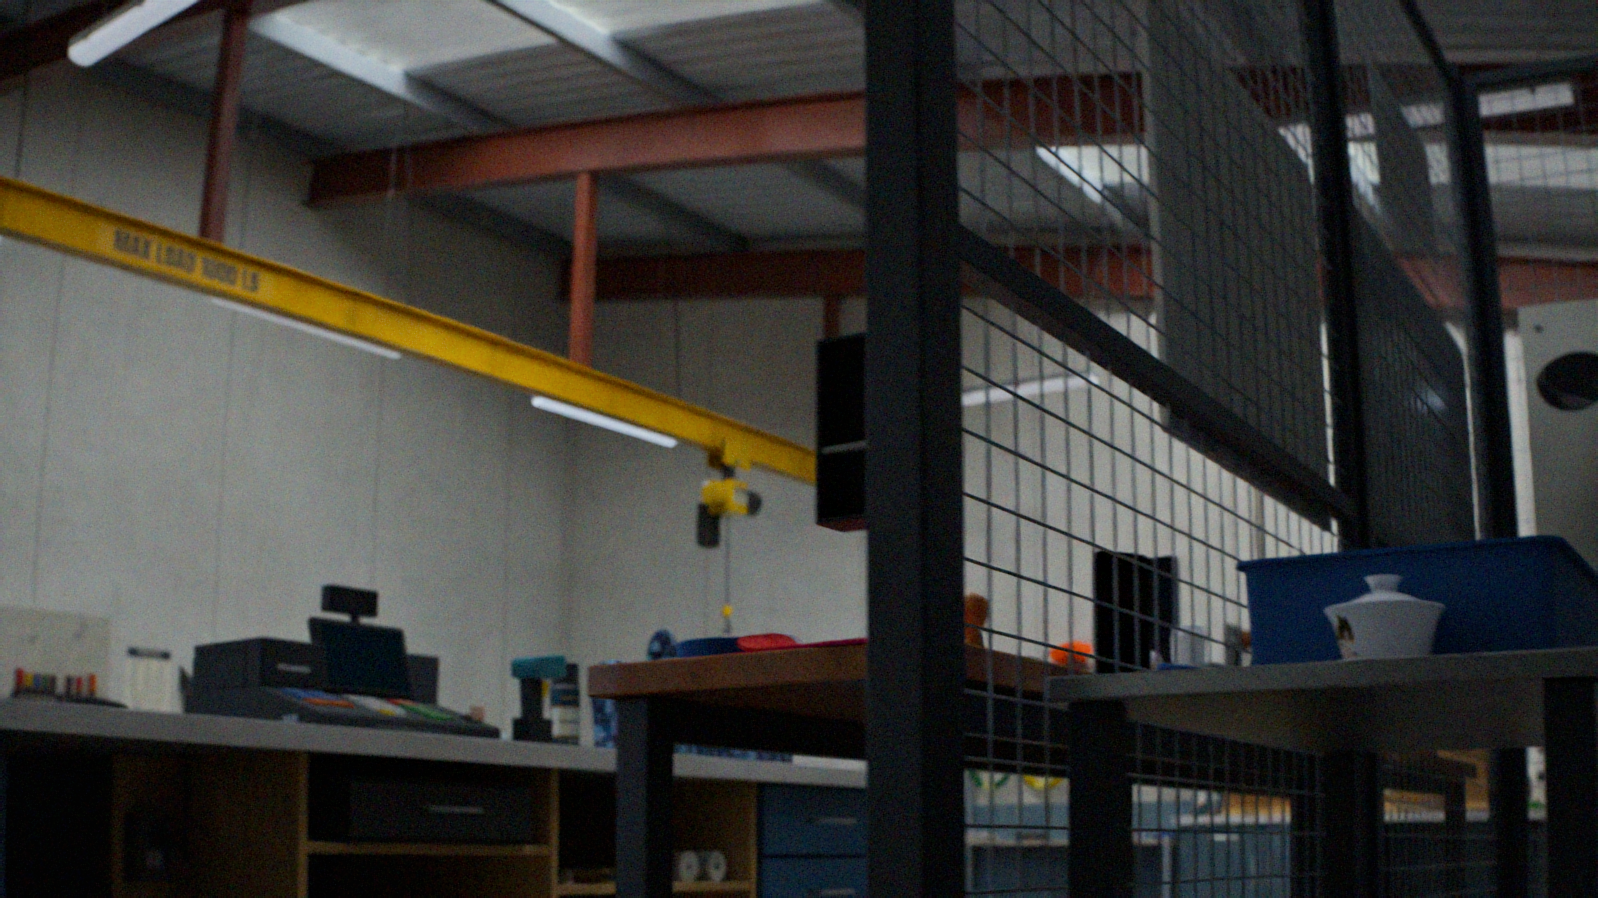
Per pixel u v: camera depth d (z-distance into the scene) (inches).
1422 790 114.22
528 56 306.41
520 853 116.21
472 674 426.97
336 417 388.79
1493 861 122.90
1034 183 54.40
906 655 44.77
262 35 291.47
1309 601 55.69
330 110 356.52
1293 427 81.06
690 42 289.17
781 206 393.99
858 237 407.75
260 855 101.21
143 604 340.63
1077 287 367.70
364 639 119.96
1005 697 50.33
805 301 415.75
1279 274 80.84
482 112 343.37
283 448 374.68
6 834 106.07
